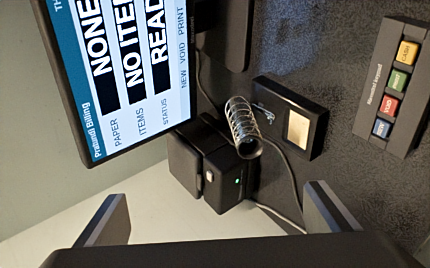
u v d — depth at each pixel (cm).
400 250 9.4
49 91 68.9
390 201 54.4
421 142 46.6
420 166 48.1
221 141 79.4
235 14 63.3
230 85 75.7
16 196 76.7
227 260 9.1
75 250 10.0
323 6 50.1
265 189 81.2
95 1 50.2
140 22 56.2
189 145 78.6
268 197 81.6
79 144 62.0
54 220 85.0
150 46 59.7
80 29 51.0
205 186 80.3
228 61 70.5
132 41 57.1
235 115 64.1
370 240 9.4
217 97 81.7
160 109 68.6
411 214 52.4
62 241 80.7
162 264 9.2
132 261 9.4
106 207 15.0
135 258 9.5
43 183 79.3
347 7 47.2
